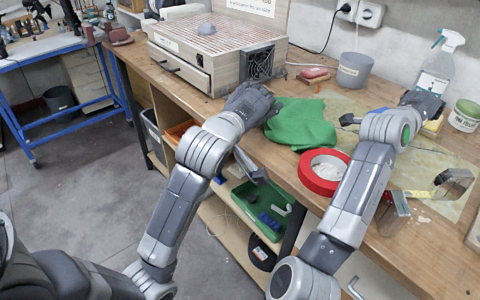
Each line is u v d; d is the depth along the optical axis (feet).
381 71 3.014
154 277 1.457
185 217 1.280
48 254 0.926
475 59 2.163
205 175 1.244
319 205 1.567
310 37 3.580
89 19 6.540
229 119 1.398
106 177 5.641
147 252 1.336
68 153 6.208
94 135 6.754
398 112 1.442
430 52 2.488
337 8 2.934
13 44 5.355
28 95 7.513
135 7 5.255
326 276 1.258
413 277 1.219
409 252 1.325
